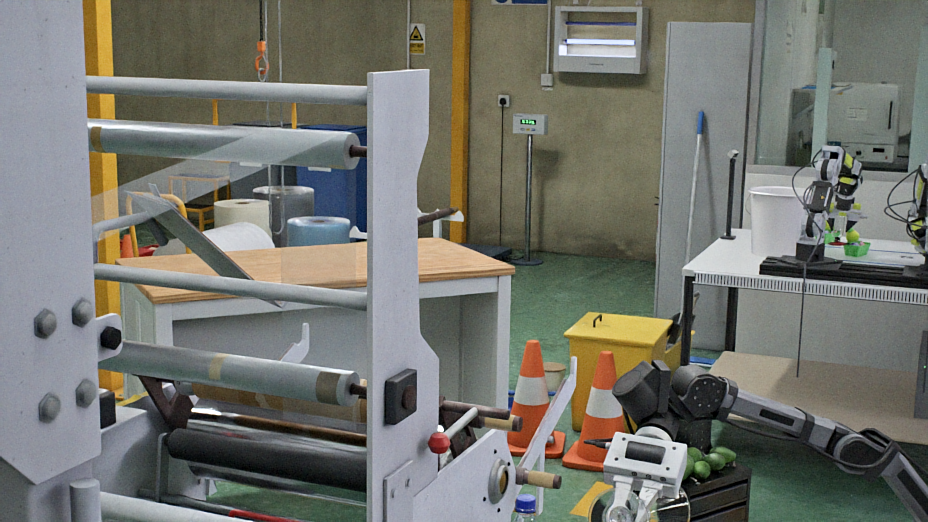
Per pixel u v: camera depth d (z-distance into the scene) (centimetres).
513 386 591.0
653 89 889.6
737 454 501.7
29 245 95.1
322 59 991.2
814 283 450.3
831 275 452.4
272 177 961.0
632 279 846.0
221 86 211.4
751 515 439.0
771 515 439.3
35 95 94.3
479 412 244.2
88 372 102.9
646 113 894.6
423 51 955.0
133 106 1071.9
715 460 402.1
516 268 877.6
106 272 227.9
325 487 275.1
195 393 276.5
